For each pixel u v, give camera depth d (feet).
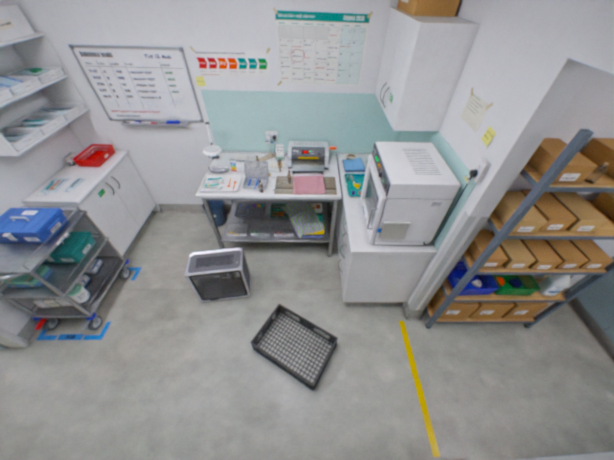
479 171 4.389
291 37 6.634
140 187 9.572
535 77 3.429
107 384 6.422
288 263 9.168
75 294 6.783
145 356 6.898
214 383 6.495
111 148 8.591
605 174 4.160
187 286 8.417
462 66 5.003
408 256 6.130
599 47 2.675
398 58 5.605
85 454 5.506
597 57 2.693
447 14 5.155
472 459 5.604
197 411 6.081
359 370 6.788
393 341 7.338
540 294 6.597
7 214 6.031
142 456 5.506
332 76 7.296
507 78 3.912
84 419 5.923
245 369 6.737
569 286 8.166
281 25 6.456
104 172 7.852
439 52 4.831
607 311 7.158
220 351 7.034
